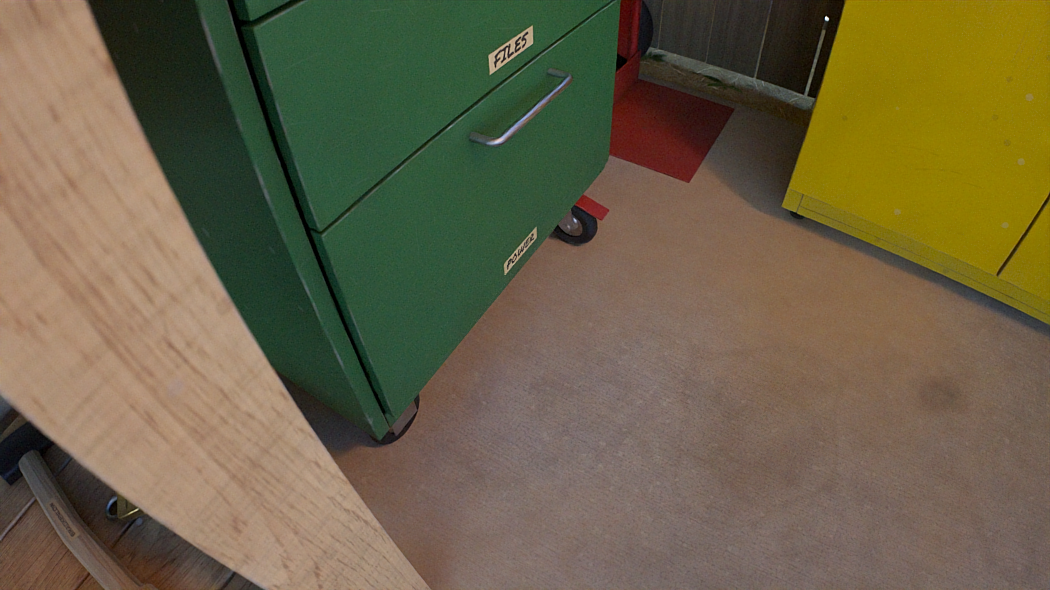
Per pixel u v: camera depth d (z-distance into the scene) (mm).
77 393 162
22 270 133
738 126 1381
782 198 1200
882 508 747
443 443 840
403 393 670
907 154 873
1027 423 816
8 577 452
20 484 529
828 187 1005
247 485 263
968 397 861
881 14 751
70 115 131
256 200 416
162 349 192
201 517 239
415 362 668
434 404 883
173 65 351
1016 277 878
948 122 795
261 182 393
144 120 448
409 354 649
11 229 126
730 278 1049
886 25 758
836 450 815
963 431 819
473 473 808
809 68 1384
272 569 306
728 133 1360
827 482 781
